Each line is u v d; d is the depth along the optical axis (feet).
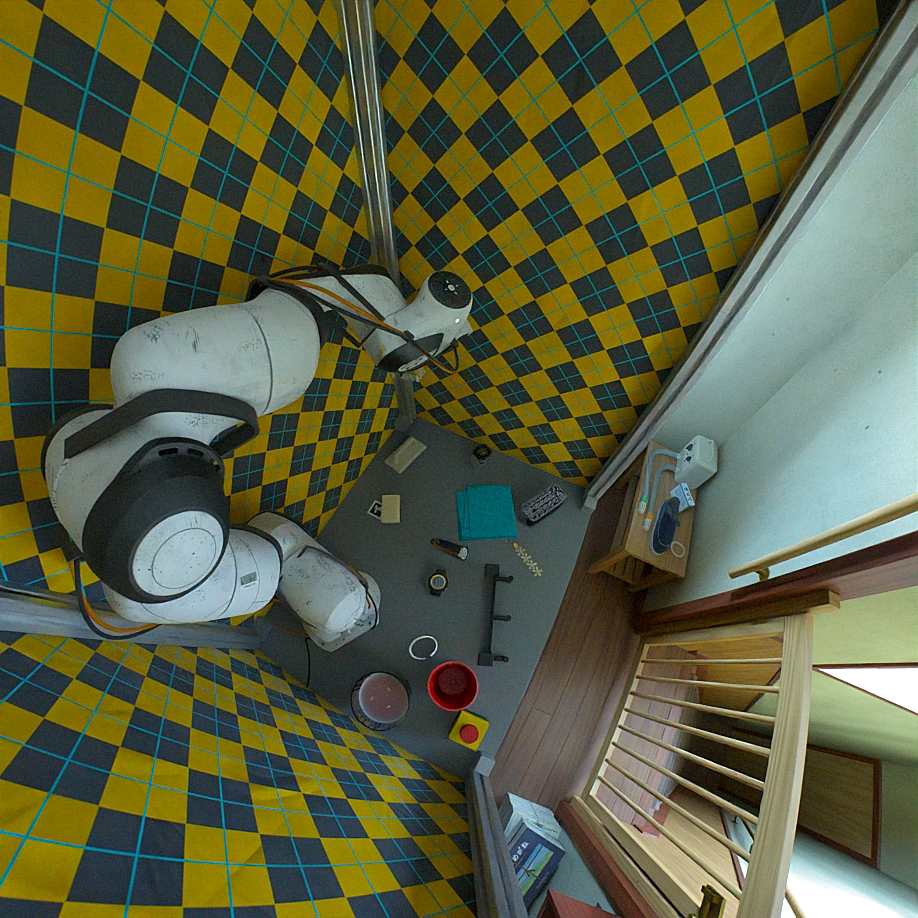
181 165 0.738
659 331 1.575
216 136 0.776
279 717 1.436
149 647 1.189
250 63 0.706
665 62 0.678
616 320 1.666
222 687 1.349
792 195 0.727
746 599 2.339
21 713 0.460
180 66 0.558
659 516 3.838
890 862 3.039
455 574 2.659
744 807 6.369
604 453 2.591
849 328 2.026
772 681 3.434
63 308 0.634
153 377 0.539
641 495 4.109
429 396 3.138
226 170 0.880
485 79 0.959
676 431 4.403
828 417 2.106
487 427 3.100
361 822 0.937
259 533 1.232
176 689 1.062
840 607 1.558
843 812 4.435
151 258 0.817
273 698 1.610
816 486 2.040
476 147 1.230
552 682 4.020
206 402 0.627
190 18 0.496
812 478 2.116
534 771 3.359
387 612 2.475
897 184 1.206
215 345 0.643
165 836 0.466
